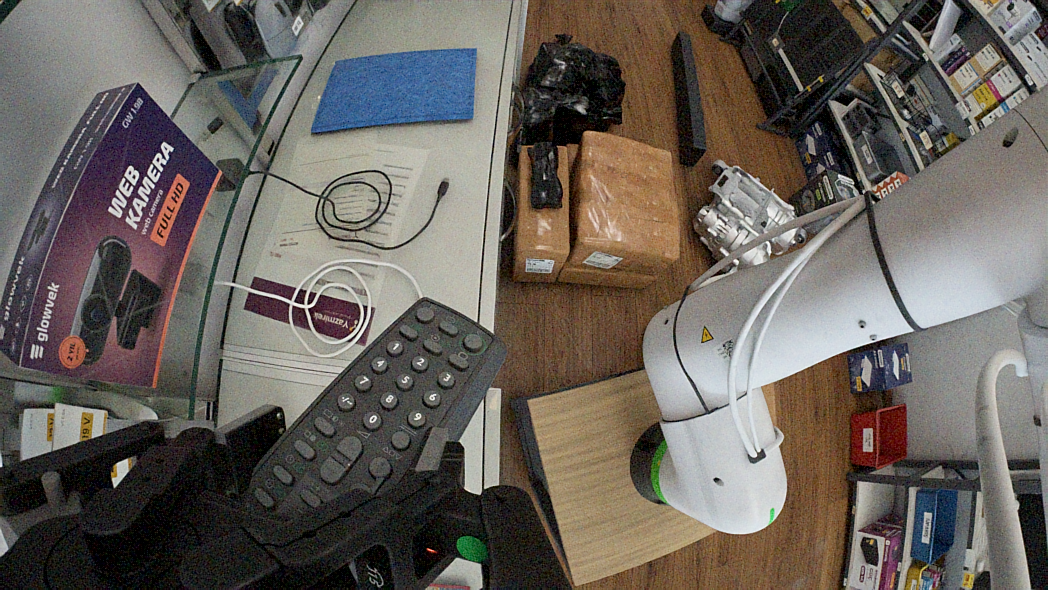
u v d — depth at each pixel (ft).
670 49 6.981
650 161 4.298
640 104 6.216
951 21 2.456
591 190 3.945
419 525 0.219
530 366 4.614
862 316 0.624
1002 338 2.712
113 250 0.472
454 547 0.246
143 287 0.579
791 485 4.447
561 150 4.280
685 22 7.538
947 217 0.397
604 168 4.085
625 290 5.065
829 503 4.388
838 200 4.801
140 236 0.552
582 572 1.614
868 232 0.593
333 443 0.364
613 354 4.780
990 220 0.314
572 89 4.977
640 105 6.207
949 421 3.483
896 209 0.522
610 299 5.000
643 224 3.944
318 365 1.334
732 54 7.377
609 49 6.658
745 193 4.849
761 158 6.278
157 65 0.734
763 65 6.378
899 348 4.482
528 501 0.252
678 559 3.998
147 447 0.198
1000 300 0.343
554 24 6.744
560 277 4.796
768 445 1.124
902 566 2.804
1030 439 1.922
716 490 1.121
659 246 3.956
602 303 4.970
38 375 0.395
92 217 0.399
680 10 7.736
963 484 2.338
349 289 1.401
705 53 7.165
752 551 4.082
